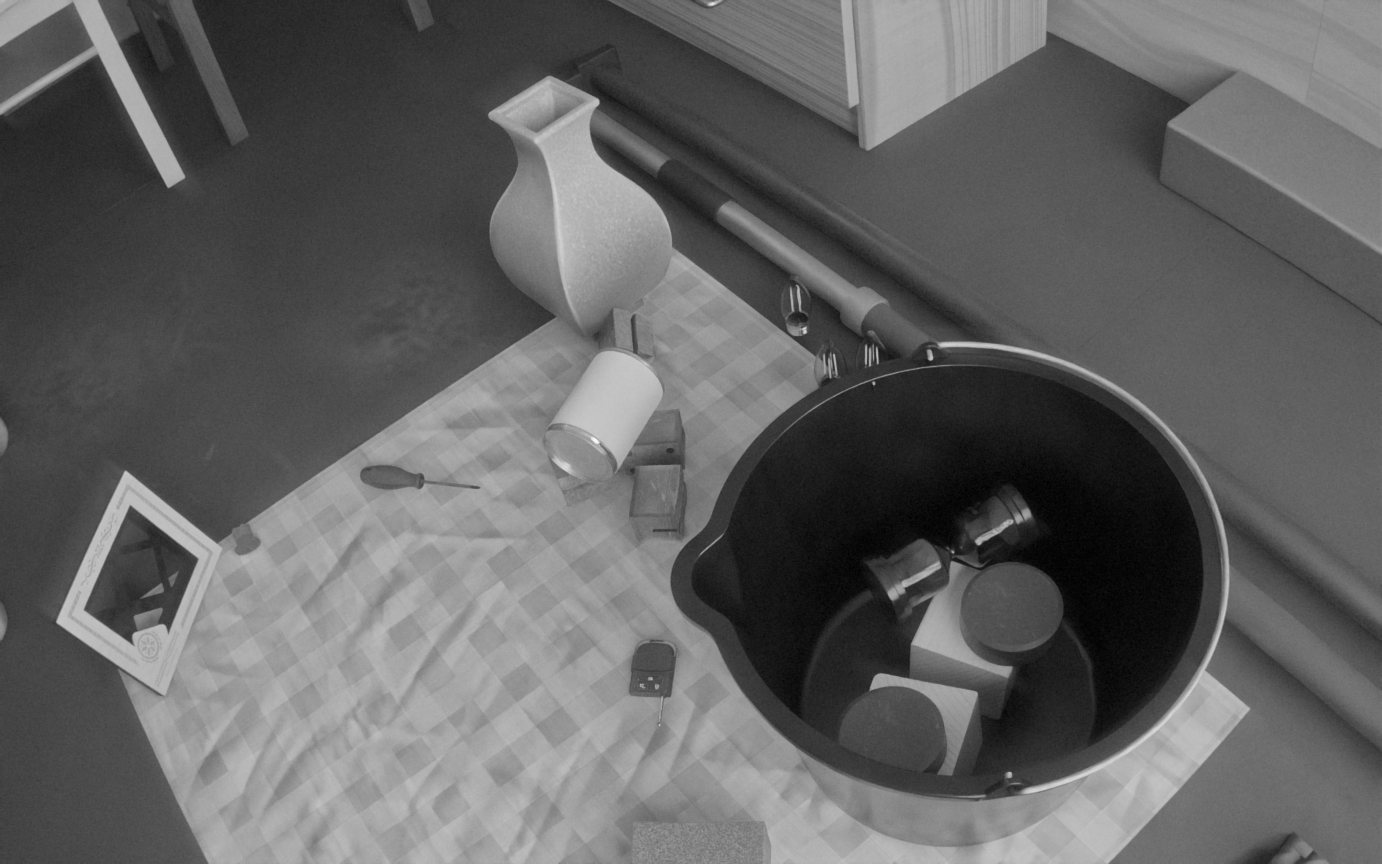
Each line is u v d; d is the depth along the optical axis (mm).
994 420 929
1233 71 1383
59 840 988
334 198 1605
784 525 928
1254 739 905
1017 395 902
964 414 933
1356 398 1122
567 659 1067
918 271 1260
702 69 1676
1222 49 1377
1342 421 1106
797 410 891
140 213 1684
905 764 817
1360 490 1047
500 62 1779
